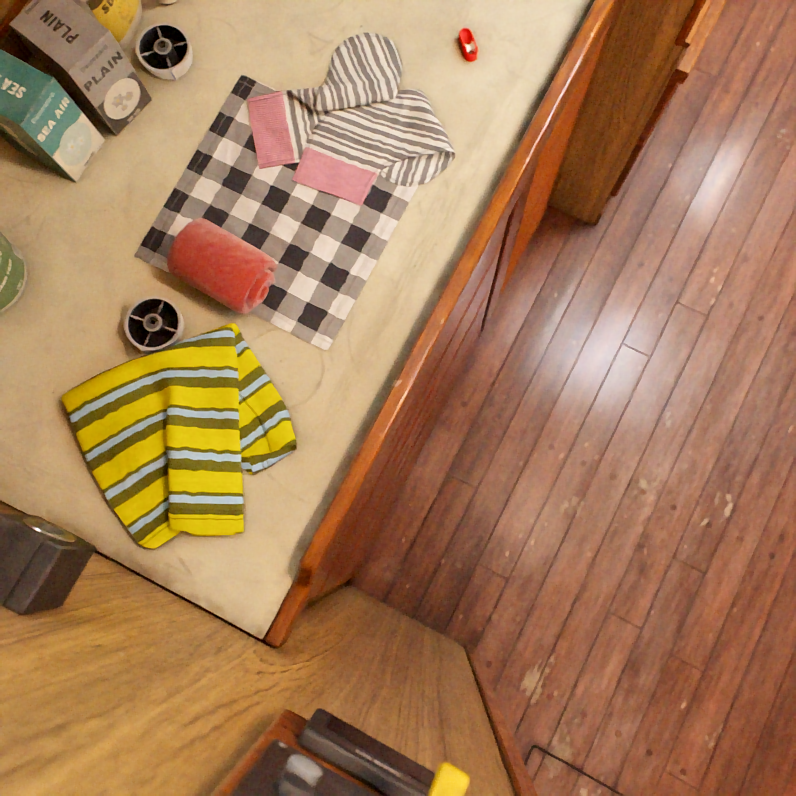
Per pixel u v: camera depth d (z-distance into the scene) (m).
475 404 1.603
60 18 0.699
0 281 0.719
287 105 0.789
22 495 0.727
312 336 0.746
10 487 0.729
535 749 1.476
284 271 0.759
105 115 0.759
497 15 0.805
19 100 0.685
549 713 1.487
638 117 1.263
